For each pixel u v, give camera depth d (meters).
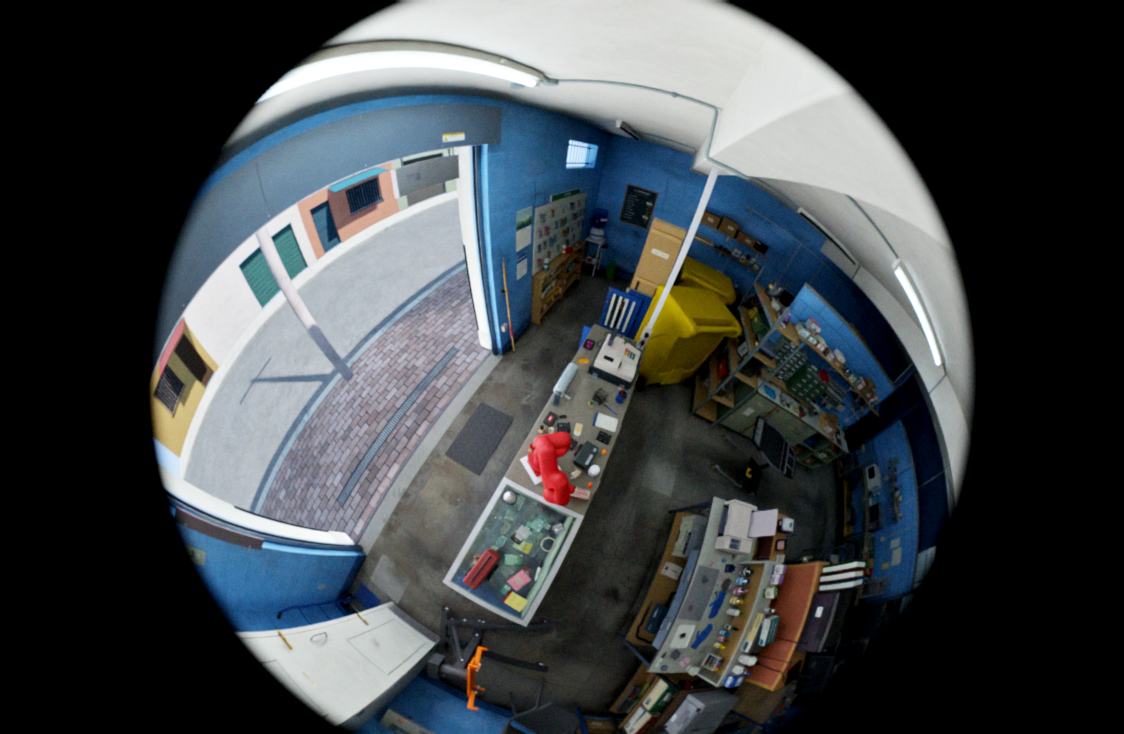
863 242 0.507
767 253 2.730
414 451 2.208
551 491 0.981
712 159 0.588
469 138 0.838
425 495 1.971
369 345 2.949
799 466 2.478
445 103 0.581
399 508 1.831
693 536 1.612
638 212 3.425
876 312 1.623
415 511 1.855
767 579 0.810
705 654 0.699
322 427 2.087
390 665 0.436
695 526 1.659
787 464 1.735
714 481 2.349
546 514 1.627
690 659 0.696
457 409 2.571
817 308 1.435
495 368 2.956
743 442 2.685
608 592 1.629
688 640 0.809
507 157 1.323
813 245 2.030
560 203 2.474
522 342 3.254
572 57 0.263
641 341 1.999
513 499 1.262
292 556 0.564
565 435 1.065
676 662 0.700
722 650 0.670
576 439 1.573
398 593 1.301
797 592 0.588
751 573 0.996
